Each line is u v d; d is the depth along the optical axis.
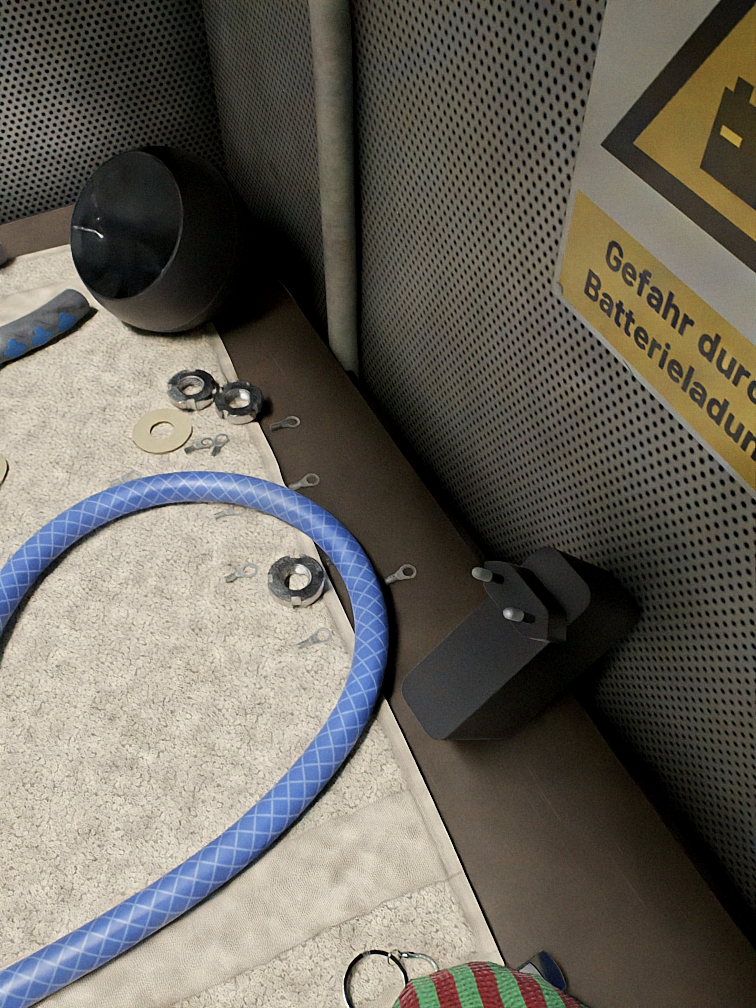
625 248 0.287
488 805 0.372
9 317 0.548
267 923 0.341
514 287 0.360
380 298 0.494
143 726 0.389
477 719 0.344
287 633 0.416
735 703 0.329
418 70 0.364
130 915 0.328
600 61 0.265
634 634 0.377
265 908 0.344
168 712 0.392
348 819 0.364
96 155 0.621
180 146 0.645
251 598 0.427
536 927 0.344
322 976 0.330
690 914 0.346
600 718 0.416
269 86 0.526
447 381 0.454
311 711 0.393
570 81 0.282
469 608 0.429
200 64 0.609
